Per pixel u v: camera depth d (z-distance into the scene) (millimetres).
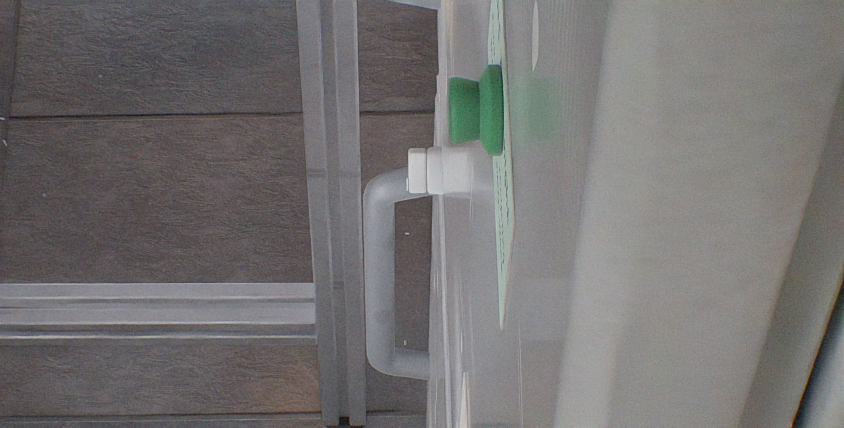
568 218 448
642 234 407
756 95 369
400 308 2131
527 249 569
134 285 1886
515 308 622
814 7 349
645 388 461
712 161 386
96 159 2220
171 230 2176
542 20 507
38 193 2197
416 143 2236
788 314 457
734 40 356
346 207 1712
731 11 349
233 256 2160
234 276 2148
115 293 1882
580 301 440
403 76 2281
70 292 1882
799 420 509
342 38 1523
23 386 2079
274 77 2279
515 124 609
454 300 1099
